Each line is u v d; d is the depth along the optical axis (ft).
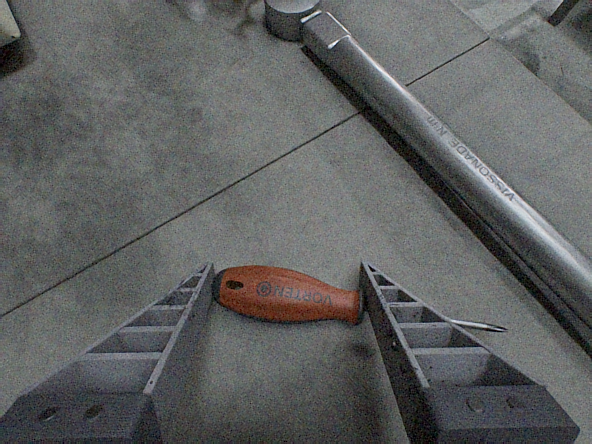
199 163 0.668
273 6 0.709
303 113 0.701
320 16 0.706
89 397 0.287
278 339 0.550
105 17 0.815
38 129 0.708
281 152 0.671
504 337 0.541
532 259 0.523
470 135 0.671
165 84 0.739
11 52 0.779
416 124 0.595
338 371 0.531
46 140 0.698
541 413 0.277
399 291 0.466
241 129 0.692
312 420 0.509
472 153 0.564
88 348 0.345
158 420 0.309
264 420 0.511
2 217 0.640
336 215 0.621
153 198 0.644
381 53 0.750
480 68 0.728
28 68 0.767
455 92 0.708
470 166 0.555
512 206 0.527
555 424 0.268
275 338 0.551
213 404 0.520
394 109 0.615
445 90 0.711
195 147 0.681
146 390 0.294
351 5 0.804
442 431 0.265
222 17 0.803
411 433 0.326
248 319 0.562
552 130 0.669
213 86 0.733
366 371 0.530
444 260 0.586
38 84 0.750
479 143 0.664
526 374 0.315
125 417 0.271
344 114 0.697
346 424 0.506
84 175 0.666
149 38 0.787
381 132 0.680
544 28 4.423
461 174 0.562
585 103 4.001
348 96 0.713
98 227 0.627
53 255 0.611
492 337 0.541
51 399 0.285
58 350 0.554
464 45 0.751
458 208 0.619
